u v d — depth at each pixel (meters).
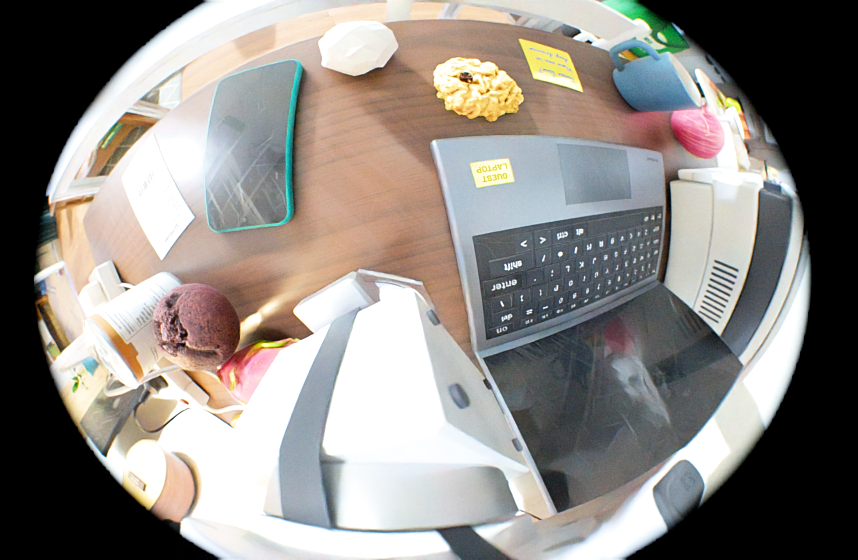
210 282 0.153
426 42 0.099
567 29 0.416
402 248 0.171
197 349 0.103
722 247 0.125
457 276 0.188
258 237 0.148
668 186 0.186
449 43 0.100
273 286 0.166
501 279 0.181
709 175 0.114
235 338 0.130
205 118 0.093
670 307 0.186
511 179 0.148
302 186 0.140
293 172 0.134
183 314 0.099
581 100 0.132
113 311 0.064
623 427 0.106
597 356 0.173
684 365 0.122
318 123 0.122
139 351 0.075
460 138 0.132
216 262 0.148
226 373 0.128
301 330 0.187
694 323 0.152
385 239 0.166
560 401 0.148
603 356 0.171
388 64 0.107
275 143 0.114
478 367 0.241
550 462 0.104
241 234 0.144
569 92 0.128
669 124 0.143
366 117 0.126
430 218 0.165
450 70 0.107
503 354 0.202
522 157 0.142
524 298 0.193
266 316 0.175
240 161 0.113
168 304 0.097
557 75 0.118
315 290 0.174
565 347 0.192
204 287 0.123
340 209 0.152
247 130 0.104
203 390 0.204
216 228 0.129
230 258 0.149
